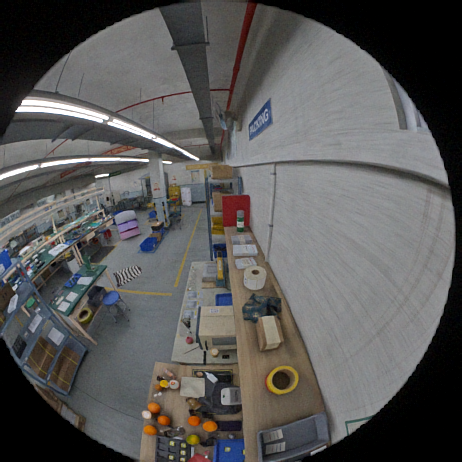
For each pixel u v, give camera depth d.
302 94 0.305
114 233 5.271
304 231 0.503
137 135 2.017
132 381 0.997
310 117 0.322
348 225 0.275
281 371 0.341
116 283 2.633
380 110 0.082
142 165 6.714
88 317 1.489
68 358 0.774
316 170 0.379
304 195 0.479
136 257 3.586
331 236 0.347
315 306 0.406
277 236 0.789
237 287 0.766
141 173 8.072
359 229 0.237
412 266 0.091
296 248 0.572
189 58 0.541
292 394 0.251
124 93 1.204
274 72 0.397
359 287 0.227
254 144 1.051
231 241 1.252
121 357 1.266
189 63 0.608
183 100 1.942
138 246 4.151
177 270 3.085
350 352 0.194
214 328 0.860
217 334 0.817
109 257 3.585
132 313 1.996
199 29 0.234
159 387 0.564
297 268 0.561
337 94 0.169
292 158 0.454
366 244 0.216
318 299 0.395
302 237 0.520
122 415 0.523
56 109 0.299
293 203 0.574
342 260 0.299
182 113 2.579
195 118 3.015
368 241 0.210
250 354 0.427
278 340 0.402
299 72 0.249
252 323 0.556
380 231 0.175
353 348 0.190
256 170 1.103
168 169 8.063
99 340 1.403
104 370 1.006
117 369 1.087
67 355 0.803
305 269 0.496
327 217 0.361
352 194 0.248
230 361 0.835
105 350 1.288
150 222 6.167
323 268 0.384
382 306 0.147
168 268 3.153
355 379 0.130
